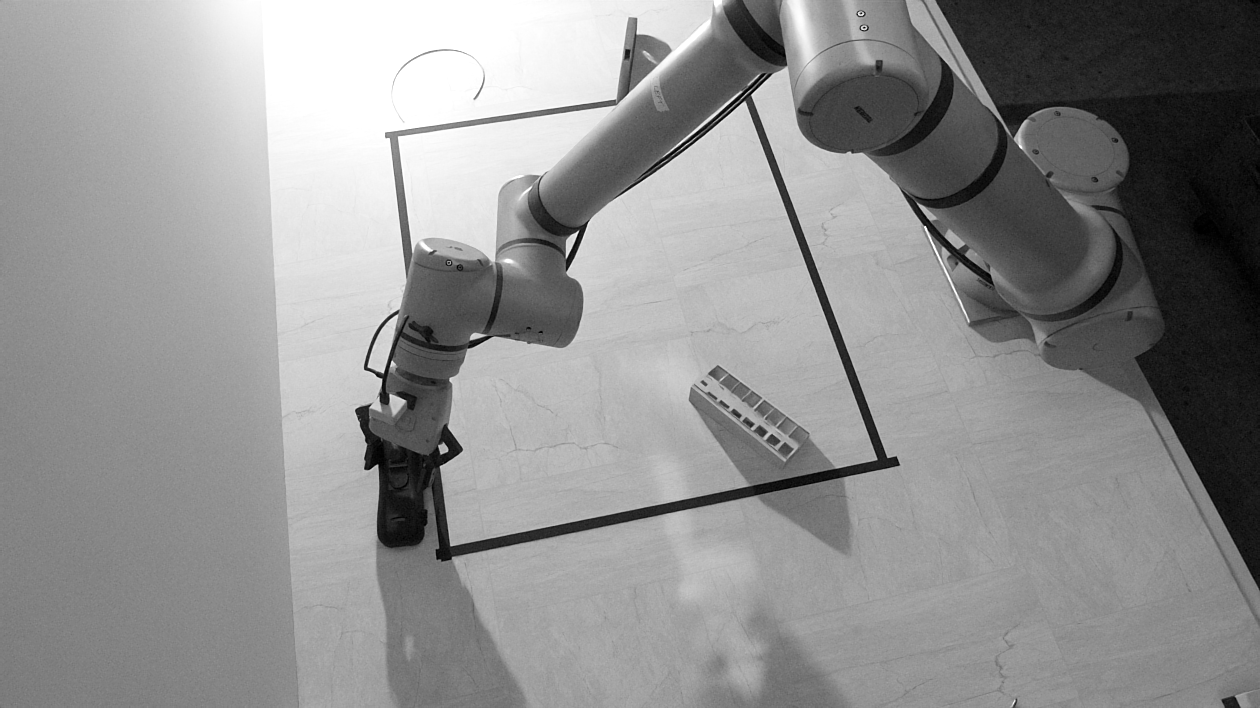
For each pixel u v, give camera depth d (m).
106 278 0.854
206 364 1.092
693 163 1.636
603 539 1.304
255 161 1.526
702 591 1.271
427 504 1.325
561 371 1.432
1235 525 2.138
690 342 1.460
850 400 1.415
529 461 1.359
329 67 1.737
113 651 0.730
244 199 1.410
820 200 1.600
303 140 1.650
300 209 1.576
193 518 0.957
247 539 1.118
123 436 0.827
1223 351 2.365
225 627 0.987
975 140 0.925
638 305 1.492
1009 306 1.472
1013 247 1.058
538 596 1.264
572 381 1.424
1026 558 1.298
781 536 1.310
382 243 1.544
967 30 2.921
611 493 1.337
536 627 1.244
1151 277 2.473
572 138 1.660
